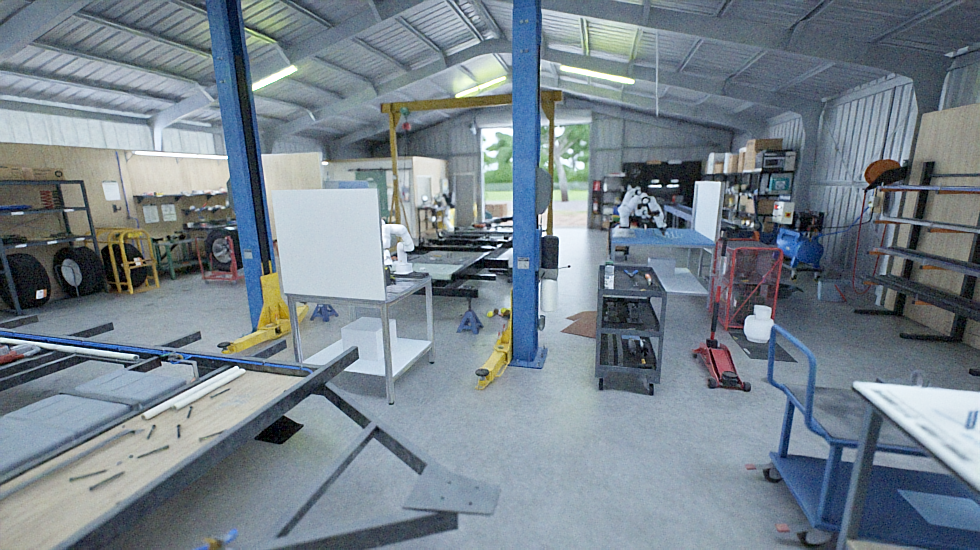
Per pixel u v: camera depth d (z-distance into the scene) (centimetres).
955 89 480.4
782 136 940.0
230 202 458.7
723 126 1259.2
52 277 660.9
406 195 1616.6
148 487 164.6
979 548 173.9
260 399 246.4
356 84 958.3
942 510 193.7
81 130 711.9
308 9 619.4
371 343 351.3
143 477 181.4
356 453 203.9
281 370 278.4
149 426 220.3
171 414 231.6
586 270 803.7
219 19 408.4
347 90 978.6
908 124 552.9
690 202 1363.3
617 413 310.8
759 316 431.8
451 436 286.4
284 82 842.5
